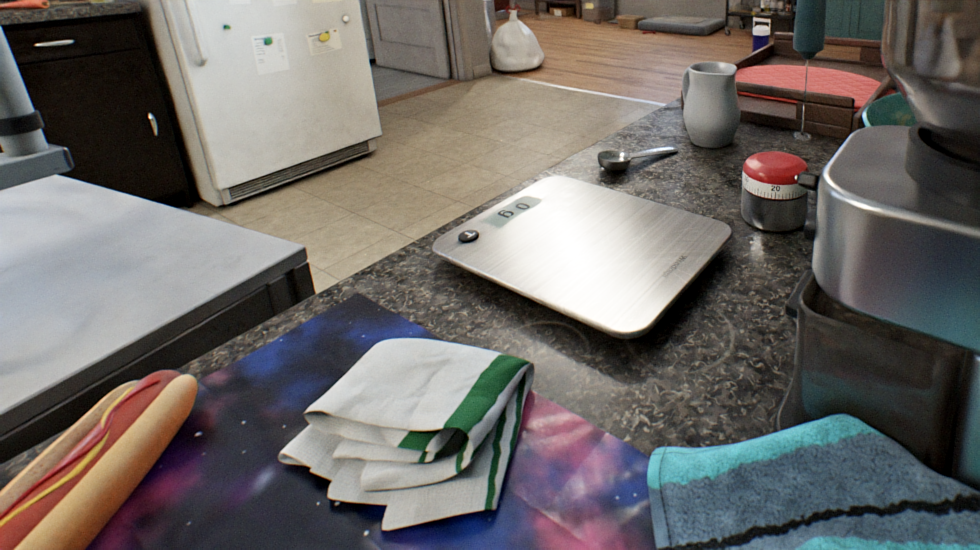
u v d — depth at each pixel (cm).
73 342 42.9
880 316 24.7
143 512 28.9
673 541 26.2
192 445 32.2
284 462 29.9
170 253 53.9
